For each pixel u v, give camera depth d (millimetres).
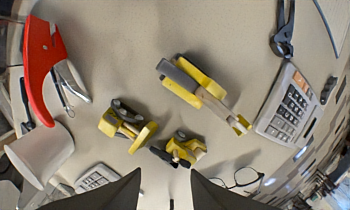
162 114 155
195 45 124
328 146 1415
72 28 107
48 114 73
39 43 72
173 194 229
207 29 117
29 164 73
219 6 106
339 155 1932
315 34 101
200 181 59
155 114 155
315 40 105
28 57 59
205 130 165
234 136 171
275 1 93
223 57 129
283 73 124
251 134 171
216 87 92
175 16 112
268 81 139
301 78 119
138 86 141
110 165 193
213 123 161
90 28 111
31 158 79
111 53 125
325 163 1804
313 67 125
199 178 63
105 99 146
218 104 97
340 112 1039
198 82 108
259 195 1688
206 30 118
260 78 137
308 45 111
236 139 173
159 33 119
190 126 162
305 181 1962
